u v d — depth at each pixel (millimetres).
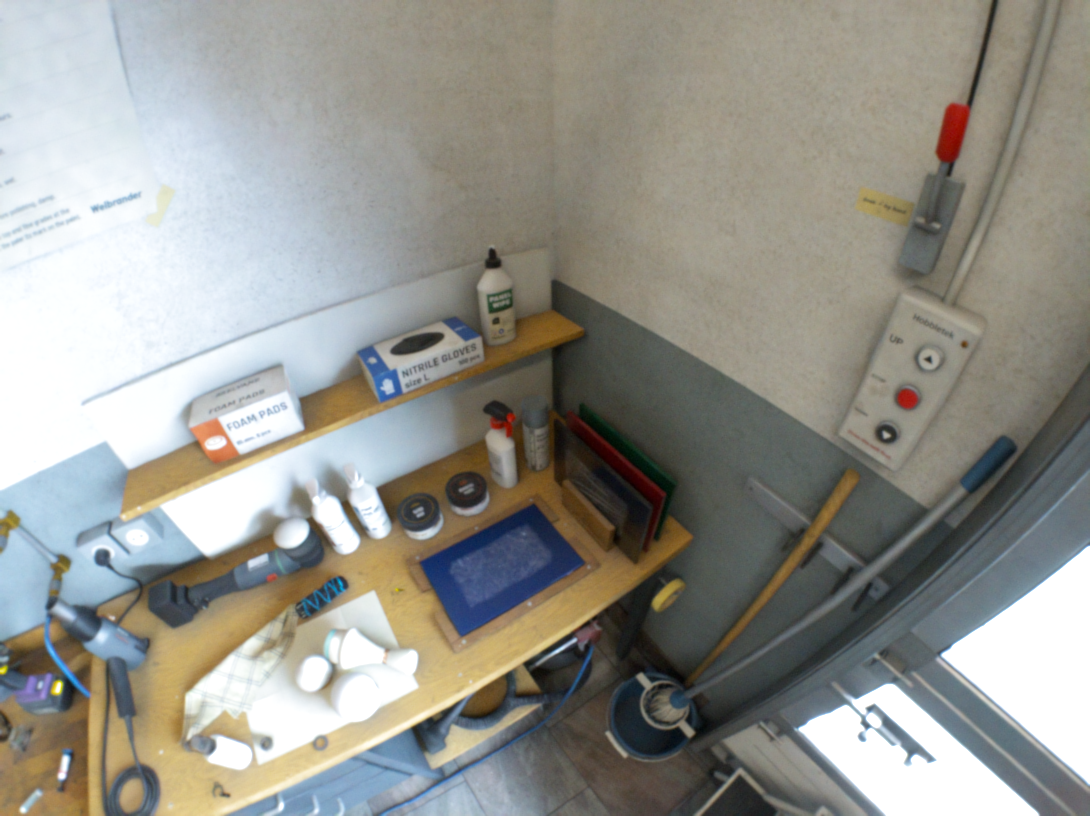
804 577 711
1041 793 302
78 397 537
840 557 609
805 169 458
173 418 651
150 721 539
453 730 1149
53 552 599
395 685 667
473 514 974
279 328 705
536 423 985
